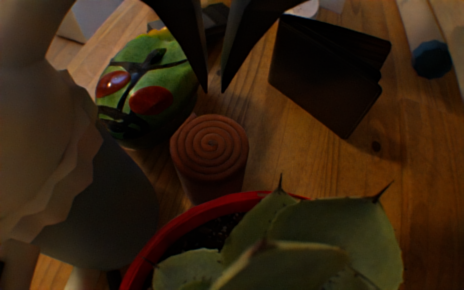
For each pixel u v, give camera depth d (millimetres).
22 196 86
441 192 229
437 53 301
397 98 307
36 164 87
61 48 1609
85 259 154
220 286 52
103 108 203
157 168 254
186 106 228
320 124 283
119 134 205
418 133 263
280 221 97
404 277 192
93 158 124
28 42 84
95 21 1516
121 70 209
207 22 311
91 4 1417
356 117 239
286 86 288
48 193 93
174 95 208
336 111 255
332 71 226
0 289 90
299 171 256
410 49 360
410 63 343
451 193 228
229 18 130
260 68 321
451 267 191
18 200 85
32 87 84
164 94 201
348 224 96
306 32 233
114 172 146
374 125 285
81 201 118
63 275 199
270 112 289
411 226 213
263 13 100
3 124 73
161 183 246
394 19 400
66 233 120
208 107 290
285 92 296
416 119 273
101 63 322
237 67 129
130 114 200
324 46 229
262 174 254
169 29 105
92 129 114
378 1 426
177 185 246
